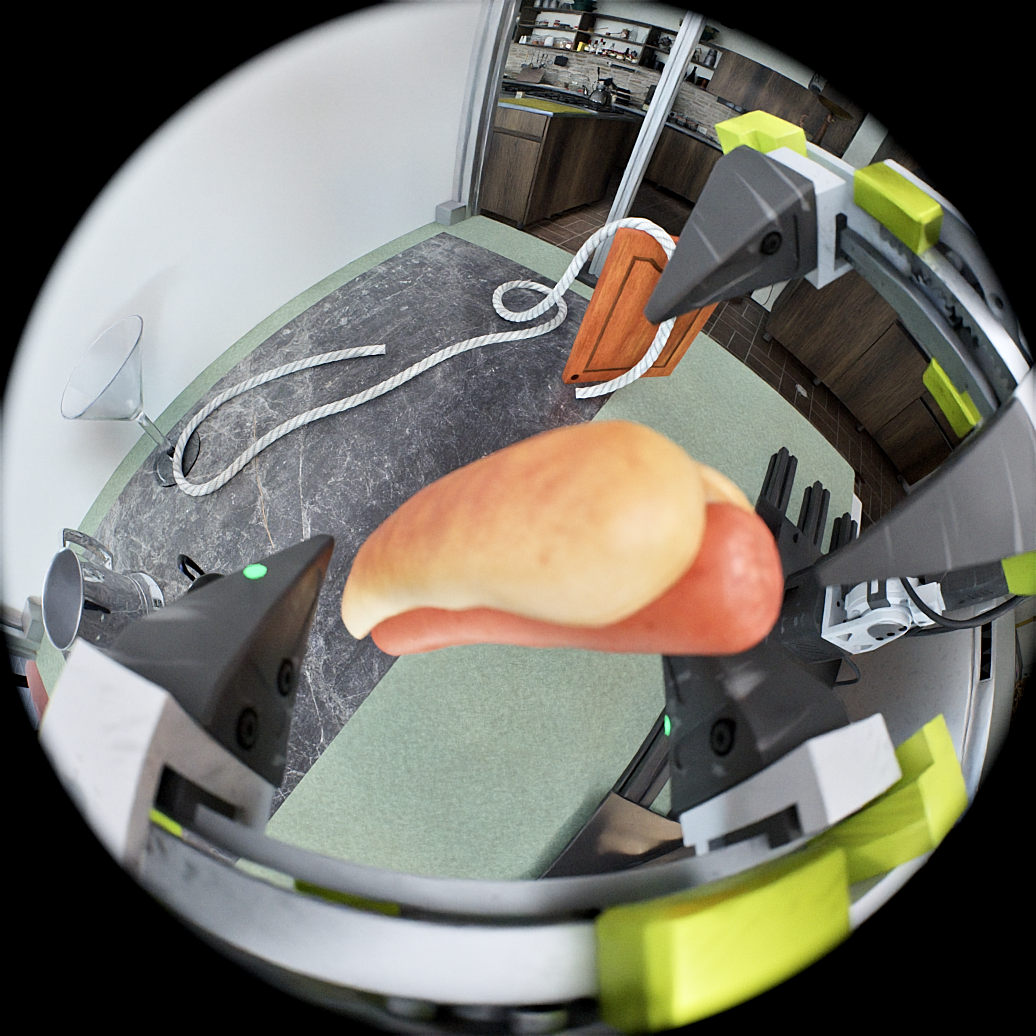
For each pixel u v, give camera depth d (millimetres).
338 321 426
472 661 314
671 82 203
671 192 3108
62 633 143
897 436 1720
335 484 349
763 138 57
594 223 2304
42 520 188
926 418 1450
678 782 66
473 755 284
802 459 476
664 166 2682
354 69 184
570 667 325
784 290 1995
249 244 304
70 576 170
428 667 306
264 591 63
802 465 471
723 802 50
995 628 405
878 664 847
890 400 1616
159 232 180
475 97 335
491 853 249
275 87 140
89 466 251
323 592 311
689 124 2258
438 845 245
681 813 62
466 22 182
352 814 243
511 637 74
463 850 247
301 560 77
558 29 1644
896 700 698
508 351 442
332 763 258
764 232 60
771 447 468
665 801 286
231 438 345
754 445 462
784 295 1900
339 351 394
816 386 2067
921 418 1484
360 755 267
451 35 199
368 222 440
